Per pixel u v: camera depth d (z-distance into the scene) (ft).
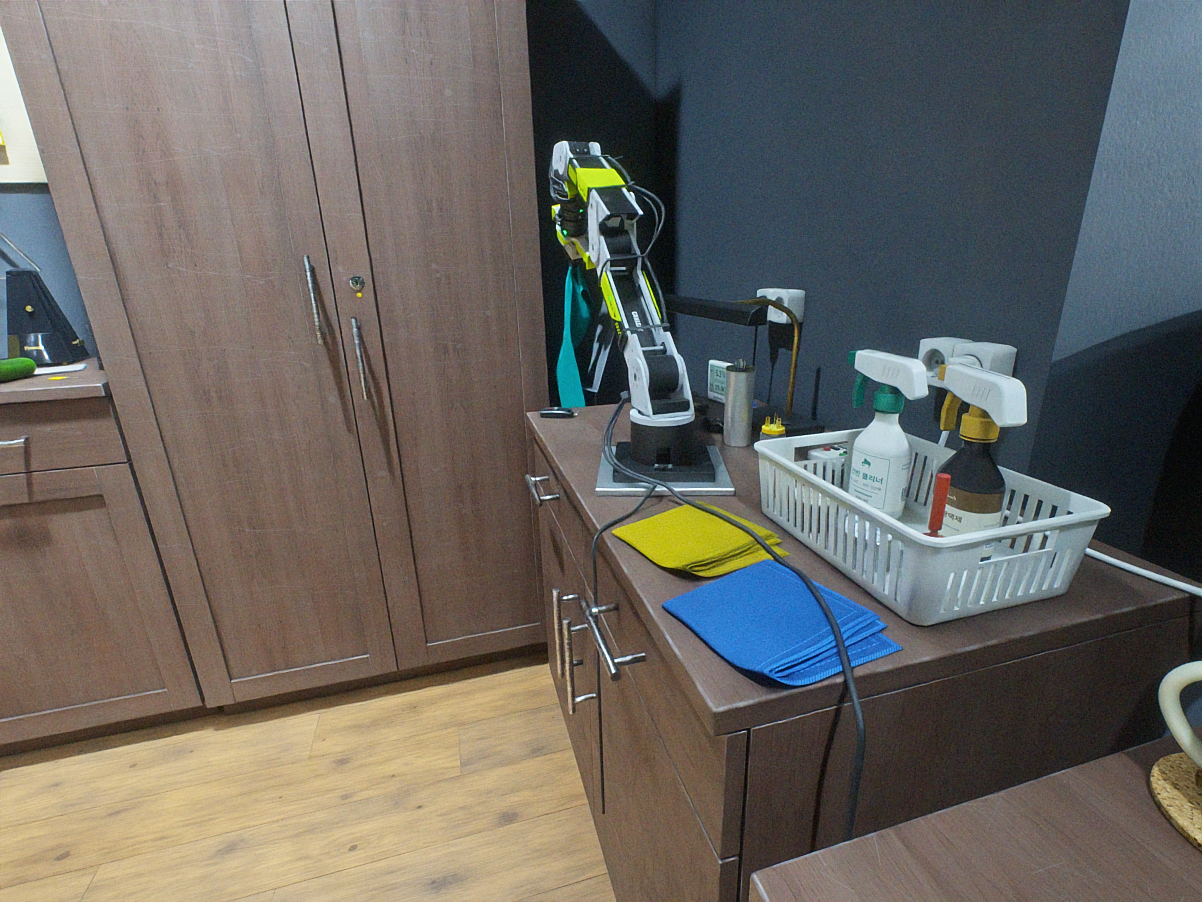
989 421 1.753
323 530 4.249
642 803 2.216
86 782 4.095
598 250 3.020
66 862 3.539
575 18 5.056
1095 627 1.630
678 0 4.769
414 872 3.418
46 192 4.440
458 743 4.330
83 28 3.099
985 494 1.771
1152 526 2.628
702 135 4.626
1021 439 2.309
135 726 4.541
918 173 2.647
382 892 3.314
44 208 4.465
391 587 4.498
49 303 4.397
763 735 1.393
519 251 4.016
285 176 3.519
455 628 4.783
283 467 4.042
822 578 1.853
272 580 4.256
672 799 1.835
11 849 3.631
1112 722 1.805
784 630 1.560
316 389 3.949
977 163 2.360
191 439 3.832
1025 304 2.232
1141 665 1.753
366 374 3.983
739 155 4.121
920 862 1.015
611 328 4.333
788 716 1.397
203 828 3.729
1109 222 2.041
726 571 1.896
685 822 1.733
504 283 4.074
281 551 4.211
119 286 3.474
